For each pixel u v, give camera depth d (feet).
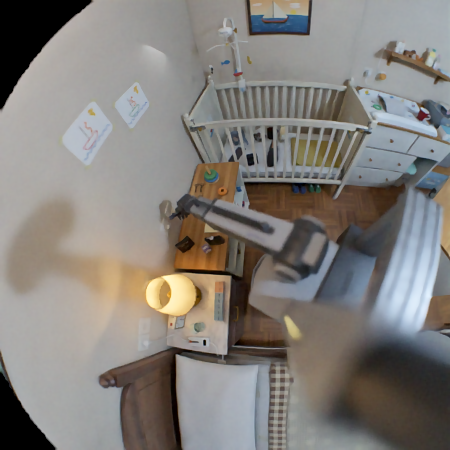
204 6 1.770
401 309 0.857
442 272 2.947
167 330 2.863
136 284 2.235
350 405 0.191
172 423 2.128
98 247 1.577
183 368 2.468
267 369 2.778
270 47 3.035
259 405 2.506
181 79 2.730
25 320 0.525
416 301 0.851
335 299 1.821
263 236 1.605
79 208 1.284
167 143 2.810
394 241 1.021
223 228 1.833
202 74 3.549
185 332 2.860
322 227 1.603
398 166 4.797
